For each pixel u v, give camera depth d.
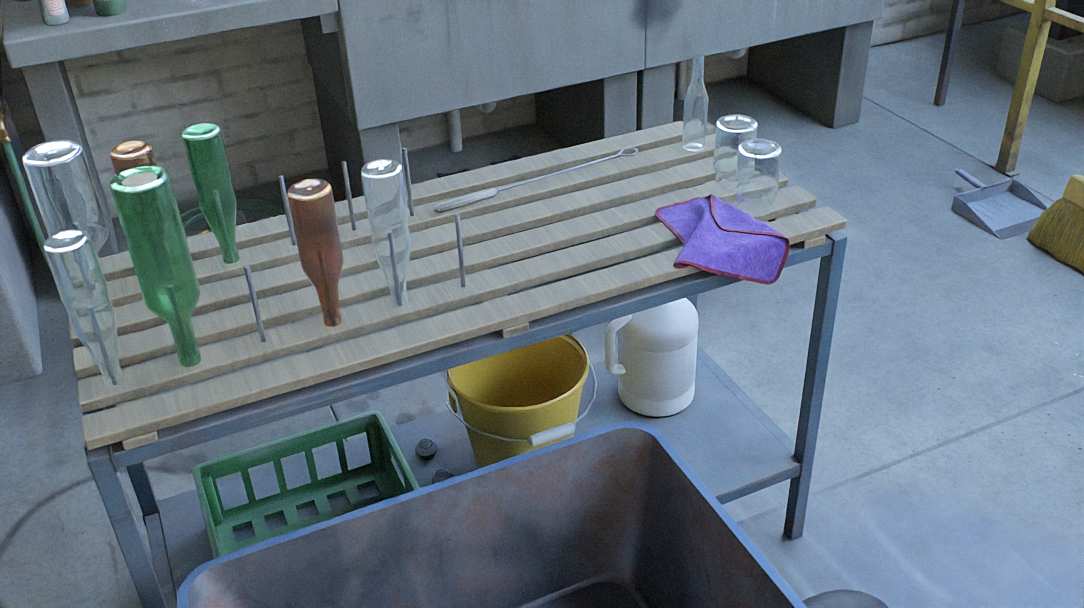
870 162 3.591
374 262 1.715
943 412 2.513
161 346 1.535
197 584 1.426
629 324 2.107
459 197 1.847
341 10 2.798
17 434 2.560
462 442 2.157
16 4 2.726
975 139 3.709
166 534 1.972
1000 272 3.004
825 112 3.831
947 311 2.855
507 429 1.903
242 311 1.602
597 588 1.684
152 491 1.999
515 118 3.896
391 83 2.963
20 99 3.138
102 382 1.468
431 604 1.592
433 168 3.663
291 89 3.477
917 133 3.763
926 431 2.460
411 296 1.621
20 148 2.784
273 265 1.734
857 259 3.086
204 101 3.380
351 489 2.038
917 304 2.887
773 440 2.131
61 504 2.356
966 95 4.021
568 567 1.674
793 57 3.921
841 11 3.517
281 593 1.492
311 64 3.389
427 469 2.094
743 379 2.642
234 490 2.063
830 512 2.258
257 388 1.445
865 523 2.228
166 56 3.258
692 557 1.544
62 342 2.873
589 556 1.685
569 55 3.161
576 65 3.189
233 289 1.654
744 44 3.416
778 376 2.647
